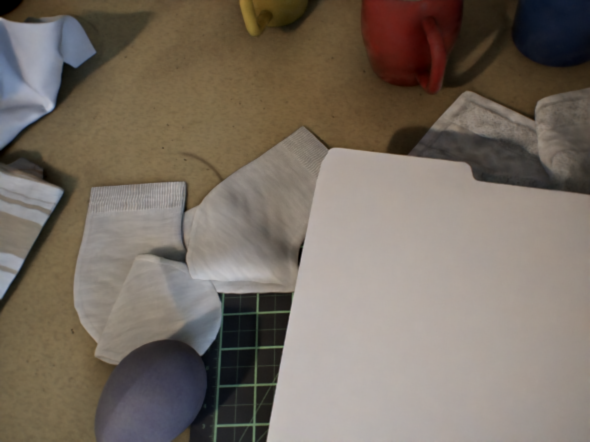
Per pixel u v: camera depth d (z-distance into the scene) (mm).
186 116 529
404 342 370
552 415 346
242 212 465
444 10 445
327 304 384
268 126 514
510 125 484
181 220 475
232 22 577
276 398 376
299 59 546
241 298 439
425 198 397
